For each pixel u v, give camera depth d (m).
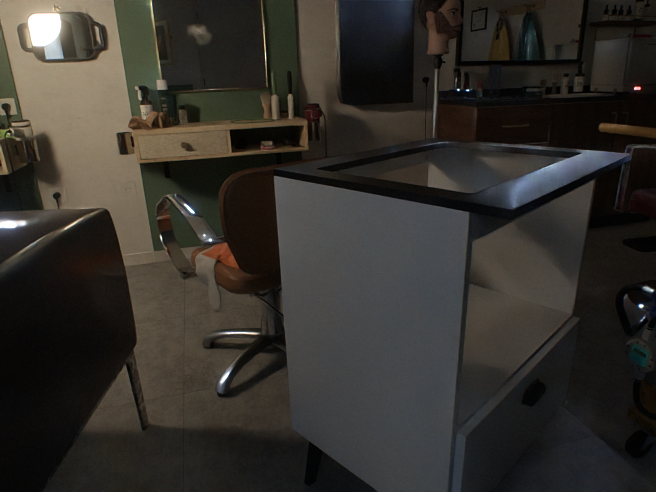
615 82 2.994
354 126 2.933
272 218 1.365
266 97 2.654
